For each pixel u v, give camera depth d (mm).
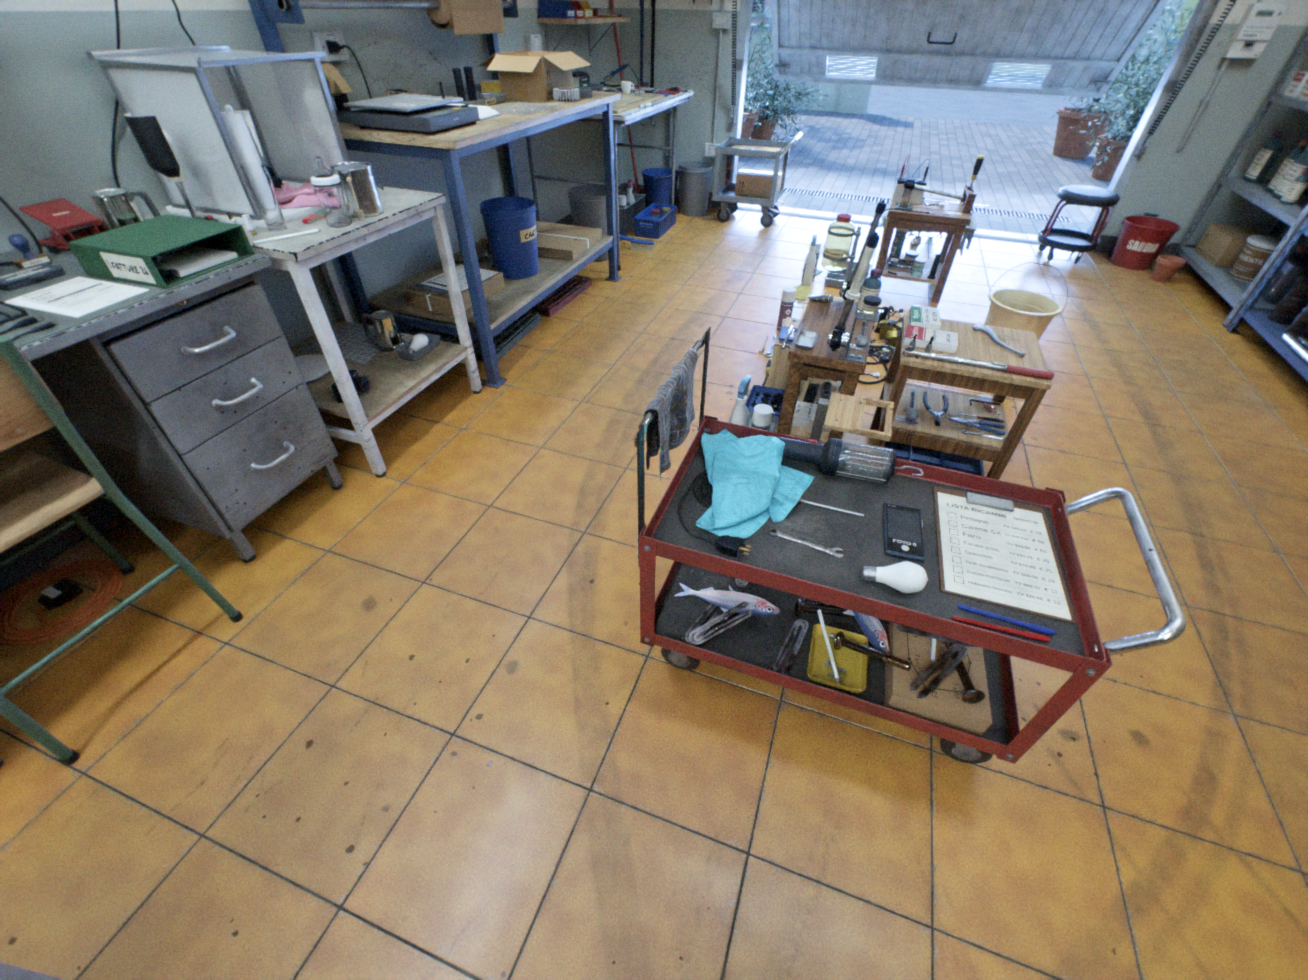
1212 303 3179
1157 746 1259
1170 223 3501
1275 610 1551
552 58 2406
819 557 1054
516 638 1446
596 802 1152
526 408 2250
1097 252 3813
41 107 1388
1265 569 1665
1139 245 3473
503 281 2529
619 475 1943
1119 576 1635
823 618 1306
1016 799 1169
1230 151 3307
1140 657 1431
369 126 1870
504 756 1221
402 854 1076
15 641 1402
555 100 2471
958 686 1116
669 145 4276
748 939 987
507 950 970
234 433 1456
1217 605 1561
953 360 1584
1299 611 1550
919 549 1061
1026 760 1230
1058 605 972
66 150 1448
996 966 965
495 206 2581
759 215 4340
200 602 1511
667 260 3556
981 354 1638
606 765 1207
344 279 2321
